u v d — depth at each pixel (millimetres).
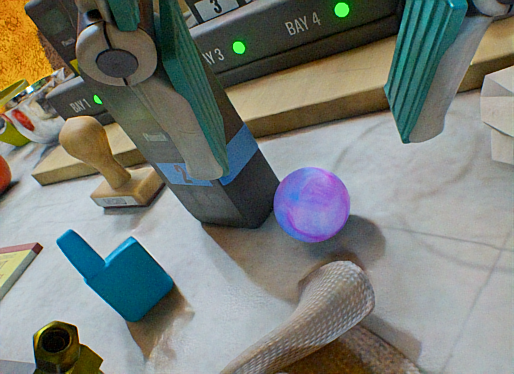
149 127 230
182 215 309
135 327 244
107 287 230
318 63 343
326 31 329
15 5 1565
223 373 139
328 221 202
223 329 213
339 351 172
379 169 245
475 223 189
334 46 335
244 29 350
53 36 465
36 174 484
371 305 168
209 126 131
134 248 233
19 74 1730
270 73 371
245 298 221
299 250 228
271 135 333
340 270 168
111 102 232
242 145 238
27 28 1614
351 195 240
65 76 1637
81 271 223
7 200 521
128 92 216
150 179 341
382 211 221
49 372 177
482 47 252
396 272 190
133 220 337
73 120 324
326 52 340
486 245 179
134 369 221
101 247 330
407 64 136
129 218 343
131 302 240
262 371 152
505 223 183
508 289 162
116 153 411
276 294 213
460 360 151
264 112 324
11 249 388
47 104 563
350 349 171
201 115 123
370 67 298
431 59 118
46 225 410
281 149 311
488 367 146
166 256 281
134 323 247
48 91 563
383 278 191
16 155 662
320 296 158
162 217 320
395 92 149
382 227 213
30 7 449
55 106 493
